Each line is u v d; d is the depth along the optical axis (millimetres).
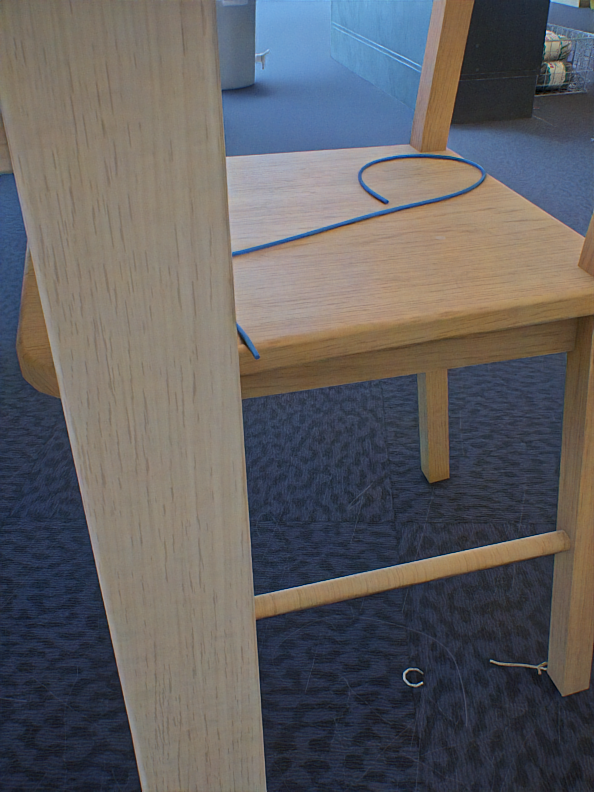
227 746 375
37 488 1068
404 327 494
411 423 1183
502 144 2467
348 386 1275
